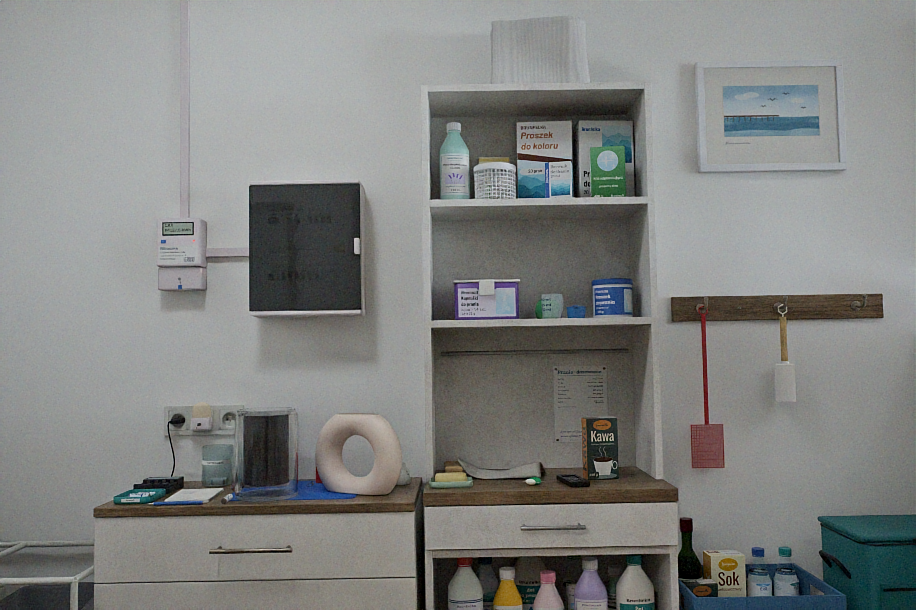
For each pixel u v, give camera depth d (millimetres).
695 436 2183
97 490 2165
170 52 2233
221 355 2188
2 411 2175
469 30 2242
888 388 2194
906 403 2192
